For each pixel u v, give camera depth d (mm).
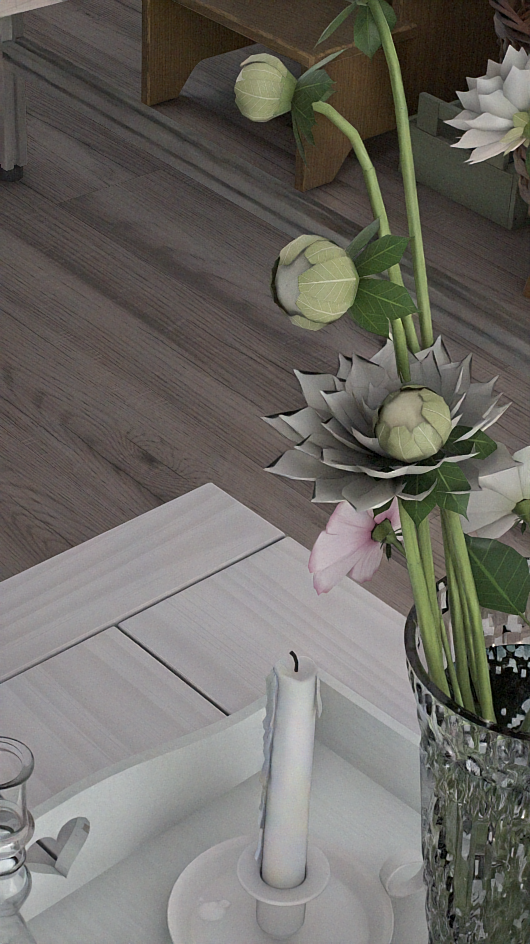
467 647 834
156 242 2676
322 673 1130
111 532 1300
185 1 2842
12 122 2767
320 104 710
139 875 1037
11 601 1235
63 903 1019
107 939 1000
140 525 1307
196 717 1153
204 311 2527
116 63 3172
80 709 1155
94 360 2417
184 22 3005
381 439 694
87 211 2742
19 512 2151
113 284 2575
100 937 1001
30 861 1054
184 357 2432
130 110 2509
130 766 1041
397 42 2800
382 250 677
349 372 748
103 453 2252
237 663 1195
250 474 2229
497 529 861
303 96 696
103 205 2759
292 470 725
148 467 2232
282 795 939
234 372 2408
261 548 1295
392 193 2827
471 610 784
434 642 791
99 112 2555
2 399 2336
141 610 1237
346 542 801
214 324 2501
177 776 1064
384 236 680
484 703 826
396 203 2802
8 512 2150
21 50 2654
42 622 1220
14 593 1242
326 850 1042
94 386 2368
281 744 921
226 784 1091
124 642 1207
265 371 2413
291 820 948
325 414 733
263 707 1101
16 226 2697
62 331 2471
